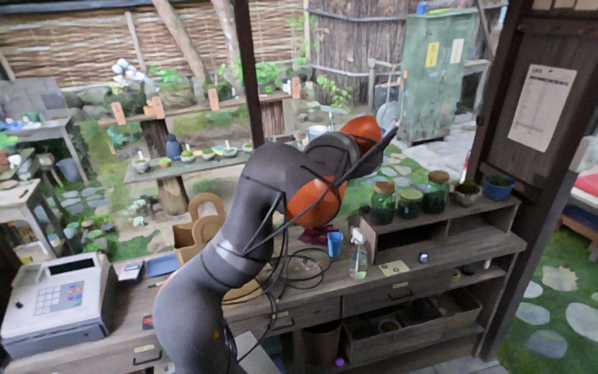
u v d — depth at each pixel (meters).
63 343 1.291
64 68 5.045
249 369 1.208
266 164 0.762
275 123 4.826
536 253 1.641
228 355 0.965
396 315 2.026
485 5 5.252
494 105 1.667
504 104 1.662
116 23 4.898
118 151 5.125
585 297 2.458
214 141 5.226
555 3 1.360
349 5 5.080
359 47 5.399
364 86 5.761
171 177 3.471
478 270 1.769
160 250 3.258
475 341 2.088
